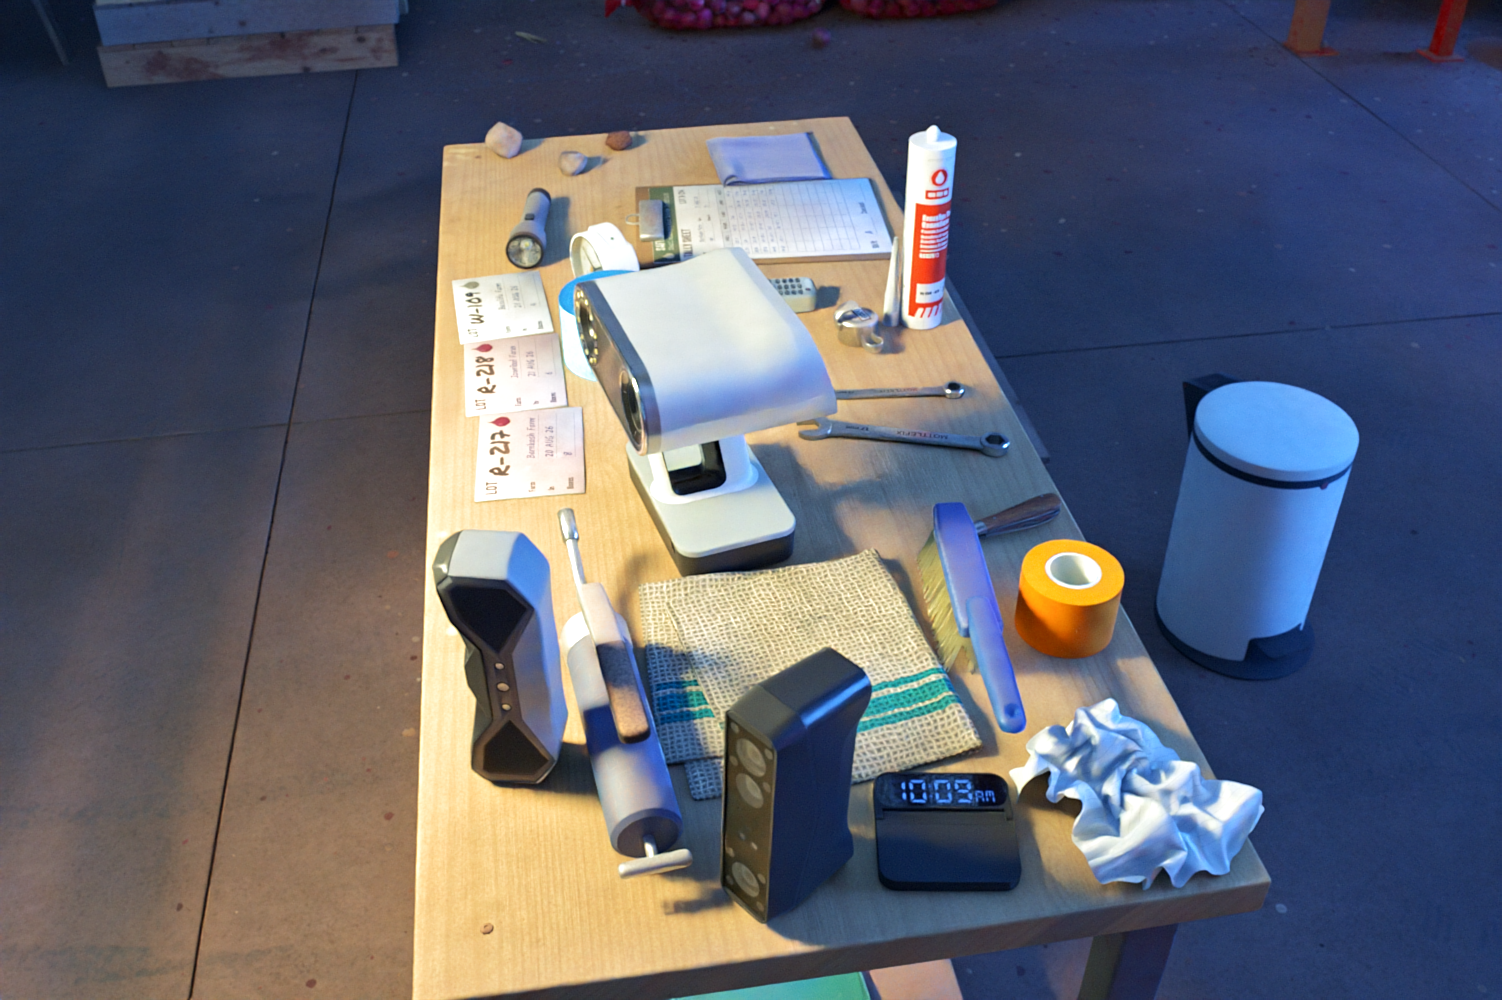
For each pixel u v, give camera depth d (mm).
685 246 1714
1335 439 2185
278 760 2245
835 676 867
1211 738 2264
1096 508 2753
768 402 1106
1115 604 1122
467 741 1074
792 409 1119
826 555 1249
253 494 2816
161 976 1923
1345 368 3159
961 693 1111
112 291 3506
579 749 1067
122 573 2621
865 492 1322
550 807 1022
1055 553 1153
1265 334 3280
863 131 4253
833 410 1142
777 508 1239
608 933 935
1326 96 4480
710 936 932
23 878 2056
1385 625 2473
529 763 1019
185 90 4615
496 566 912
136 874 2064
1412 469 2847
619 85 4579
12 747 2268
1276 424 2217
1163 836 951
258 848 2103
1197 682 2367
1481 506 2746
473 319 1584
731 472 1252
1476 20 5102
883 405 1440
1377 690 2345
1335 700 2328
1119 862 954
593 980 907
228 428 3007
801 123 2032
